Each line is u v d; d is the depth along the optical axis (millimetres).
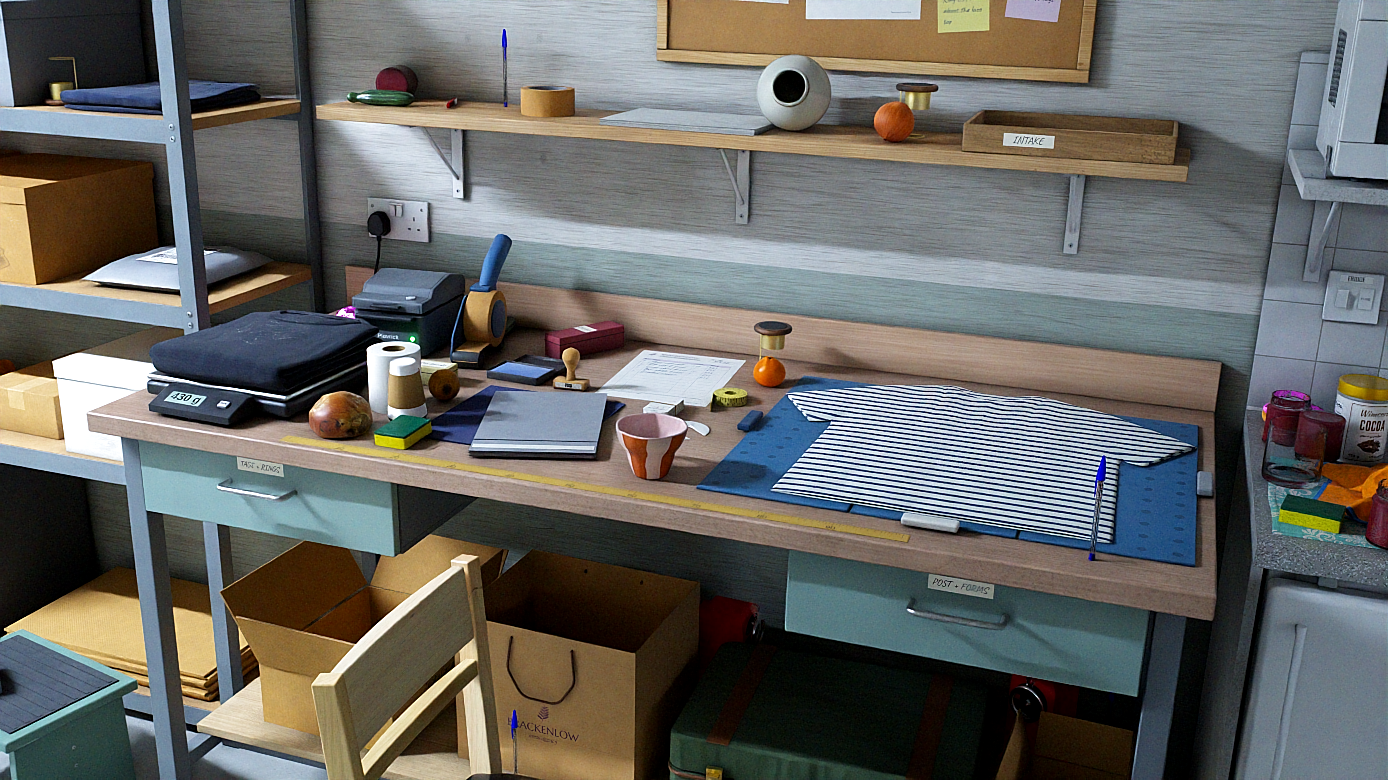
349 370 2407
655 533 2915
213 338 2382
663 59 2590
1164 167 2134
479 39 2726
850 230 2578
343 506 2201
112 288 2771
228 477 2267
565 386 2458
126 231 3010
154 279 2733
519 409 2313
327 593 2813
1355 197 1904
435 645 1939
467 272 2889
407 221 2893
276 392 2270
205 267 2790
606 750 2406
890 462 2126
